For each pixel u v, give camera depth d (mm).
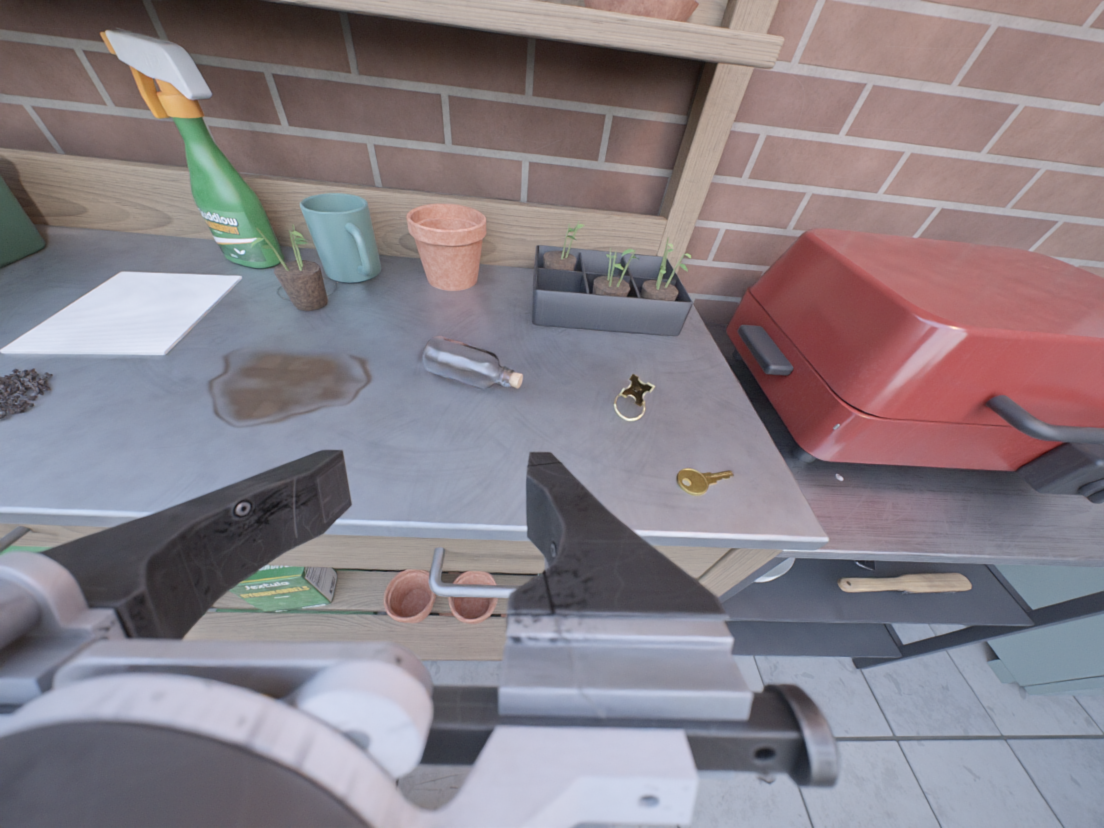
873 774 838
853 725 899
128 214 522
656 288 465
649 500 299
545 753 53
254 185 497
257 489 112
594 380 400
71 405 310
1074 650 871
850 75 456
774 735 55
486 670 905
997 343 329
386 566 351
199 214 523
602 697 57
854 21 422
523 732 55
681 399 392
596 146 507
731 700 56
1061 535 436
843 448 413
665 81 459
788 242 605
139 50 356
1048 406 372
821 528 296
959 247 495
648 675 59
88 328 376
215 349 376
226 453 291
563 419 354
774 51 305
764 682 945
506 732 55
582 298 437
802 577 677
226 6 410
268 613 759
